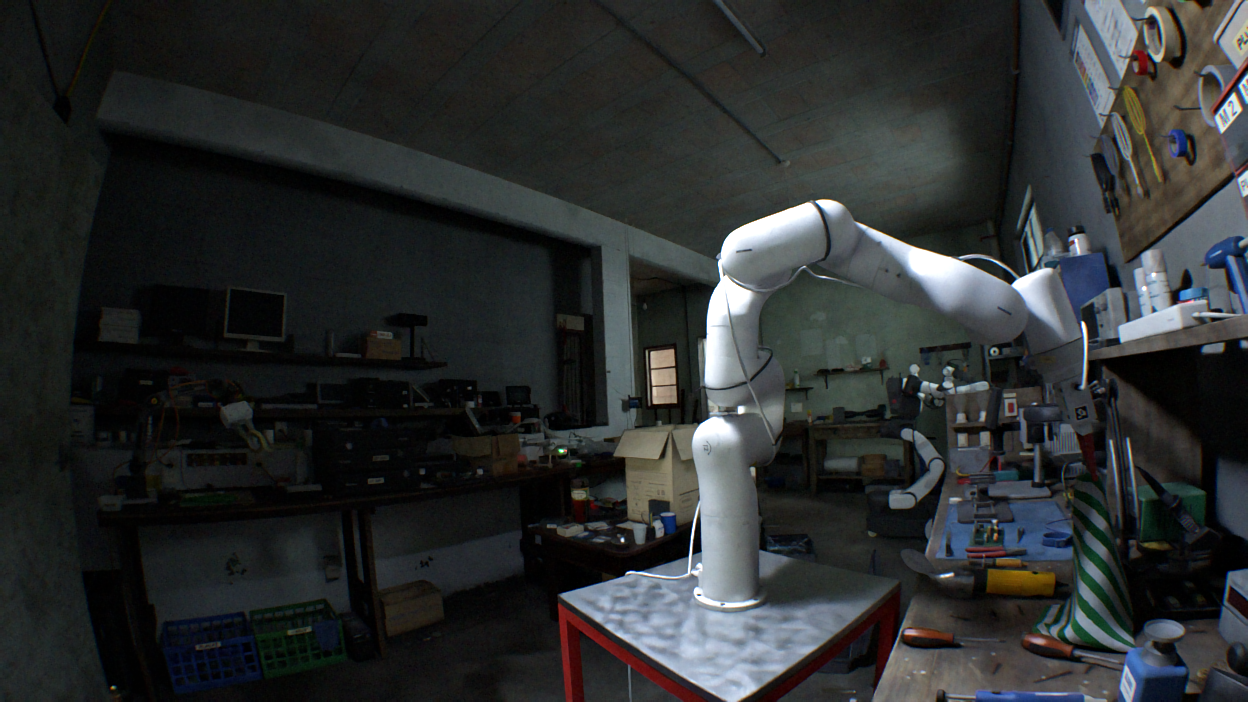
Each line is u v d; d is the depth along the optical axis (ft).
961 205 12.437
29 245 2.314
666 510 7.290
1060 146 4.516
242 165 7.663
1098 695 0.855
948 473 4.875
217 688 3.917
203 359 6.916
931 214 13.333
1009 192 9.389
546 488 10.077
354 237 9.607
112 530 4.091
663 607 2.220
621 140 9.417
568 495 9.517
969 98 7.167
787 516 13.329
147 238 6.164
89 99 3.821
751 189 11.966
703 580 2.291
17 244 2.137
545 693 5.113
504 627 7.046
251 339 7.353
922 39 5.841
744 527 2.204
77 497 3.778
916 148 9.333
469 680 5.326
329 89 6.621
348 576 6.625
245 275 7.686
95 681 2.458
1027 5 3.788
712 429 2.287
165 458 4.854
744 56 6.744
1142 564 1.509
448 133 8.605
